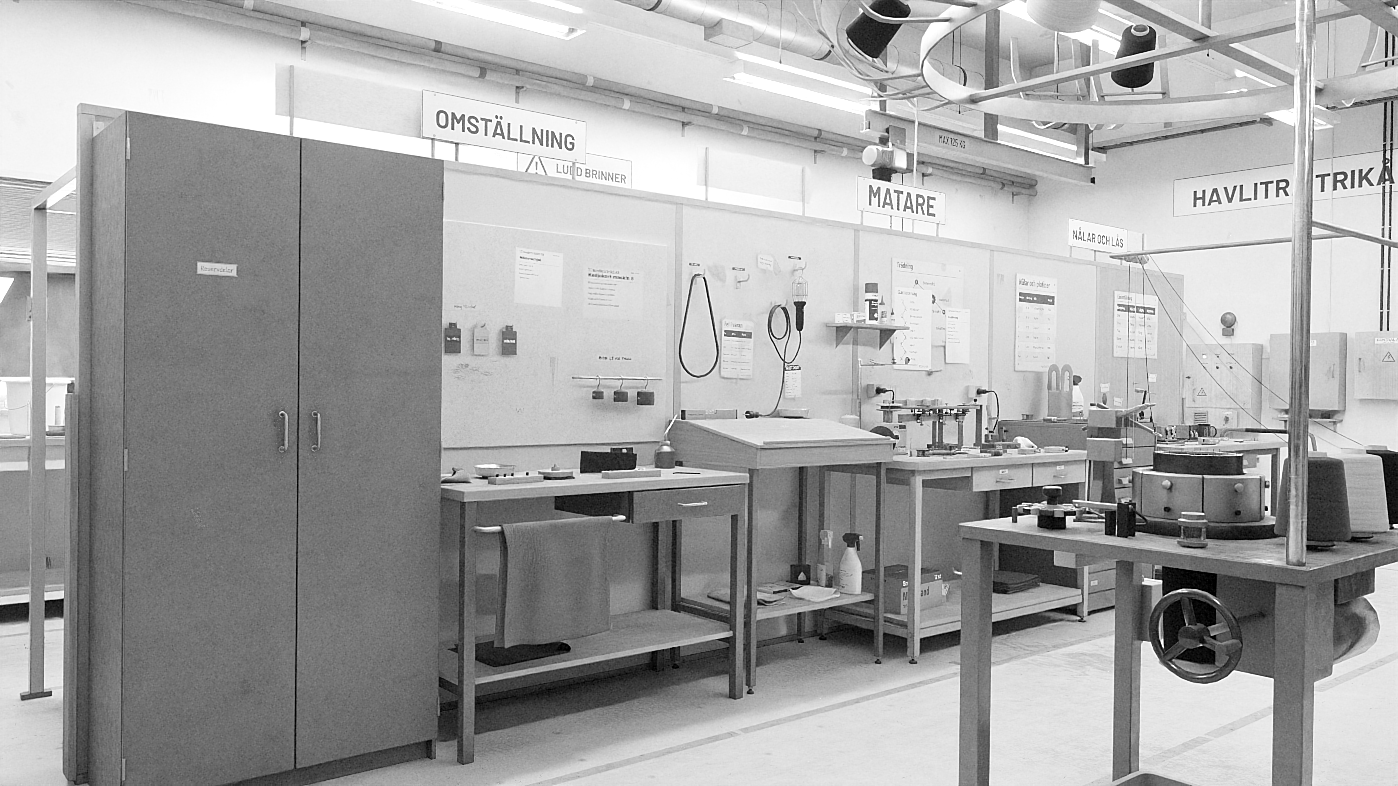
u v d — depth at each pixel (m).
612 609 4.362
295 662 3.099
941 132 8.105
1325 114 8.196
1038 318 6.272
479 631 3.977
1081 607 5.498
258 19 6.303
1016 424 5.937
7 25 5.595
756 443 4.107
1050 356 6.359
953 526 5.798
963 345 5.814
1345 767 3.424
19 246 5.611
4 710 3.831
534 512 4.120
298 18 6.463
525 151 4.081
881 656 4.630
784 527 4.980
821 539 5.045
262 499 3.022
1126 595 2.773
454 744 3.533
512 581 3.366
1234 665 1.865
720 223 4.700
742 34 7.871
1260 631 2.100
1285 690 1.852
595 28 7.945
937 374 5.689
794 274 4.980
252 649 3.011
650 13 8.268
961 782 2.372
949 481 4.969
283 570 3.063
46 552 5.745
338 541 3.164
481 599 3.980
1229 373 9.699
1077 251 11.110
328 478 3.142
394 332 3.265
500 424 3.994
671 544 4.552
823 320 5.125
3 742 3.497
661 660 4.462
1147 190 10.530
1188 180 10.211
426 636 3.348
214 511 2.941
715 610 4.345
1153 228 10.481
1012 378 6.127
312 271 3.102
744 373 4.793
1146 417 6.513
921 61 2.393
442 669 3.487
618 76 8.085
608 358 4.302
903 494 5.525
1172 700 4.138
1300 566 1.847
